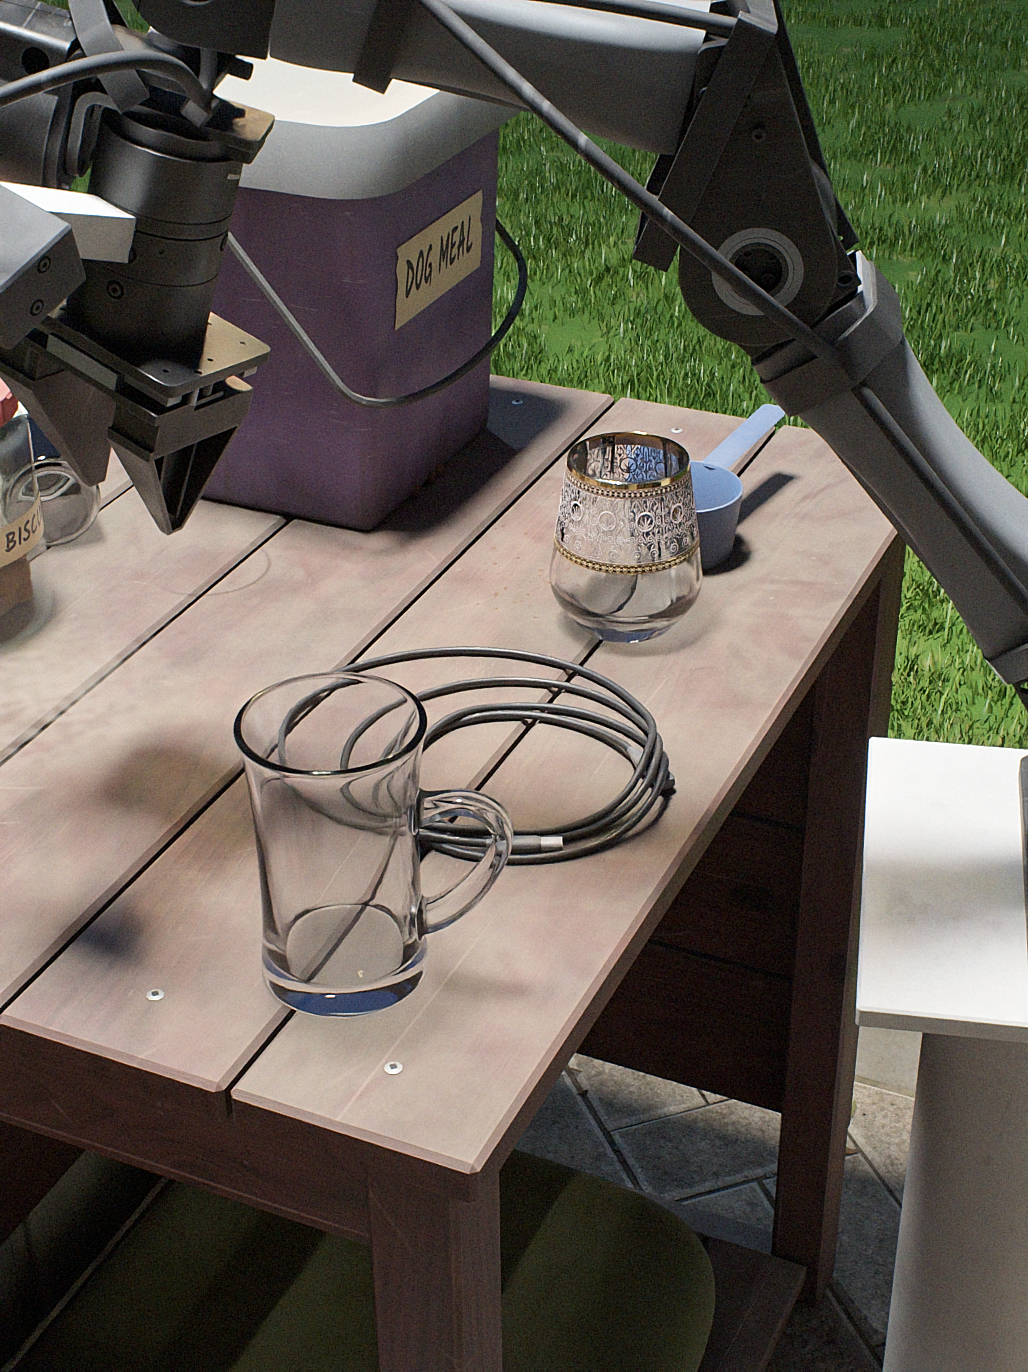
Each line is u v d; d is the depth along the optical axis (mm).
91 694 1153
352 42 851
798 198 852
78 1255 1768
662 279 3705
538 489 1360
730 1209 1841
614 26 839
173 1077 896
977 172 4197
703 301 879
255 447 1310
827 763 1484
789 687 1153
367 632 1207
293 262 1225
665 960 1694
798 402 907
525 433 1432
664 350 3434
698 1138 1914
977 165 4213
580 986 939
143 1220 1696
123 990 940
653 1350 1570
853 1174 1874
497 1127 865
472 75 852
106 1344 1578
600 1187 1715
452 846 1023
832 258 863
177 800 1066
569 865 1016
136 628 1213
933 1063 1090
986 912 1029
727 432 1430
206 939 971
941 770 1134
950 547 936
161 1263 1645
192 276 922
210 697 1149
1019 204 4019
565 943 965
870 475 924
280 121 1166
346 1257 1655
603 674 1165
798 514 1326
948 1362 1152
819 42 5022
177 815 1055
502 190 4107
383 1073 893
